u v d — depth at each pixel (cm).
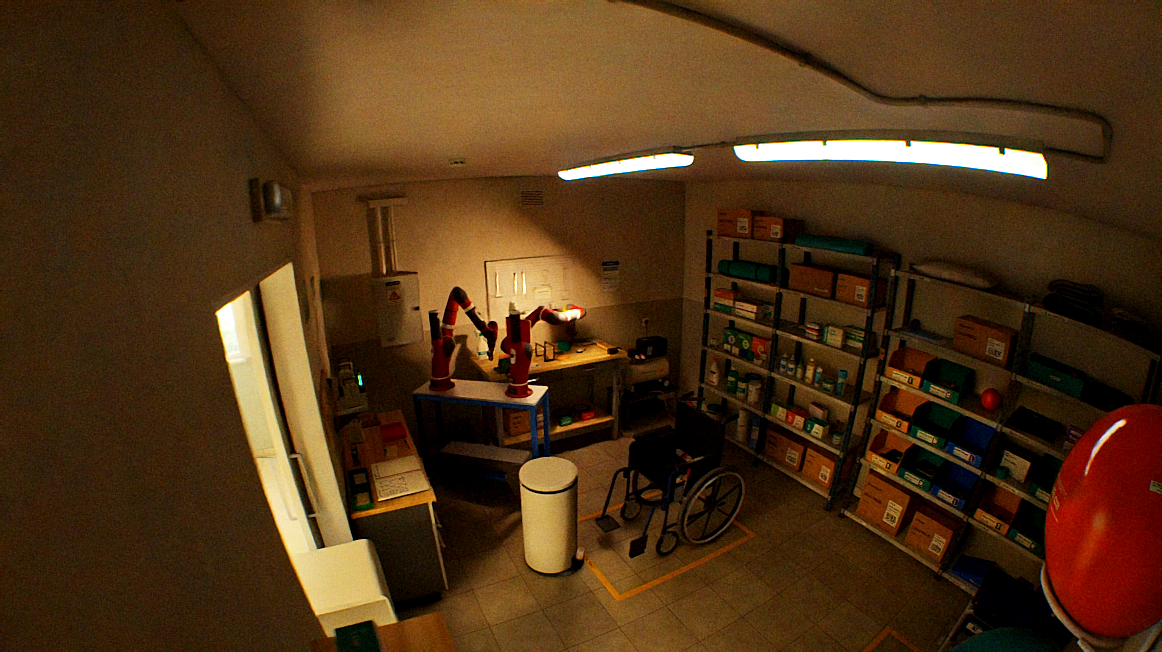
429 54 74.6
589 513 340.8
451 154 220.9
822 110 102.6
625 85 102.9
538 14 59.4
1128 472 27.8
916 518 240.2
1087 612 30.7
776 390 396.6
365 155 189.7
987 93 50.0
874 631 197.8
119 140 26.6
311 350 199.1
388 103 107.4
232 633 38.8
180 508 35.7
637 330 487.3
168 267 40.8
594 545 306.0
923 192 223.6
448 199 367.7
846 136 120.6
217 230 61.9
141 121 30.6
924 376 233.0
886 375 254.4
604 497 359.3
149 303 35.3
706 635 223.3
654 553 293.3
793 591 242.6
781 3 46.3
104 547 21.0
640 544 275.4
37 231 16.4
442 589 258.7
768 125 135.6
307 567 168.0
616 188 424.6
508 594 266.2
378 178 296.6
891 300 239.3
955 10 29.4
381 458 273.8
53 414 18.1
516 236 402.2
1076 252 128.2
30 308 16.1
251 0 38.6
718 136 169.4
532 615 249.4
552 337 449.3
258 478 68.7
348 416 263.0
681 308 502.6
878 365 257.6
